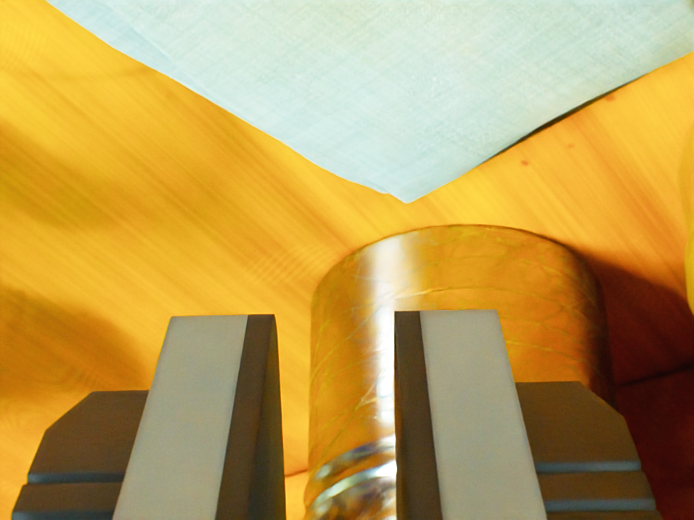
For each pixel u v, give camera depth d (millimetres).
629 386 400
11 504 471
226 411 79
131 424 86
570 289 338
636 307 369
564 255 343
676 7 260
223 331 89
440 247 335
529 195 329
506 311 325
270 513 85
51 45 288
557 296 334
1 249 348
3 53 290
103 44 287
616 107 303
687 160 307
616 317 374
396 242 340
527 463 73
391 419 314
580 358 328
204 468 73
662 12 260
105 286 362
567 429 84
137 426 86
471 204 332
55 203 332
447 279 329
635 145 314
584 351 331
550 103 281
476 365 84
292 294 365
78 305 369
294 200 331
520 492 70
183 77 285
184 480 72
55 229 341
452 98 277
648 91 299
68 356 391
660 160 318
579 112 305
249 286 361
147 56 279
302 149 299
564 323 331
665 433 386
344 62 269
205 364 85
